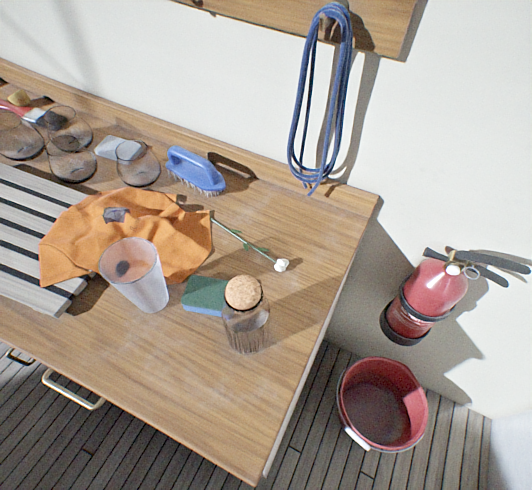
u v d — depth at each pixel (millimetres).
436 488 1262
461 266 710
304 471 1279
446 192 695
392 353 1340
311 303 691
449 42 511
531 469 1114
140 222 736
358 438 1115
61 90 971
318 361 1489
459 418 1381
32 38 904
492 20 479
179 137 894
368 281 1044
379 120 642
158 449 1313
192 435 565
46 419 1369
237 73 701
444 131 606
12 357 1057
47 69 967
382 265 956
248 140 823
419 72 555
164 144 940
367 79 597
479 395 1282
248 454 552
